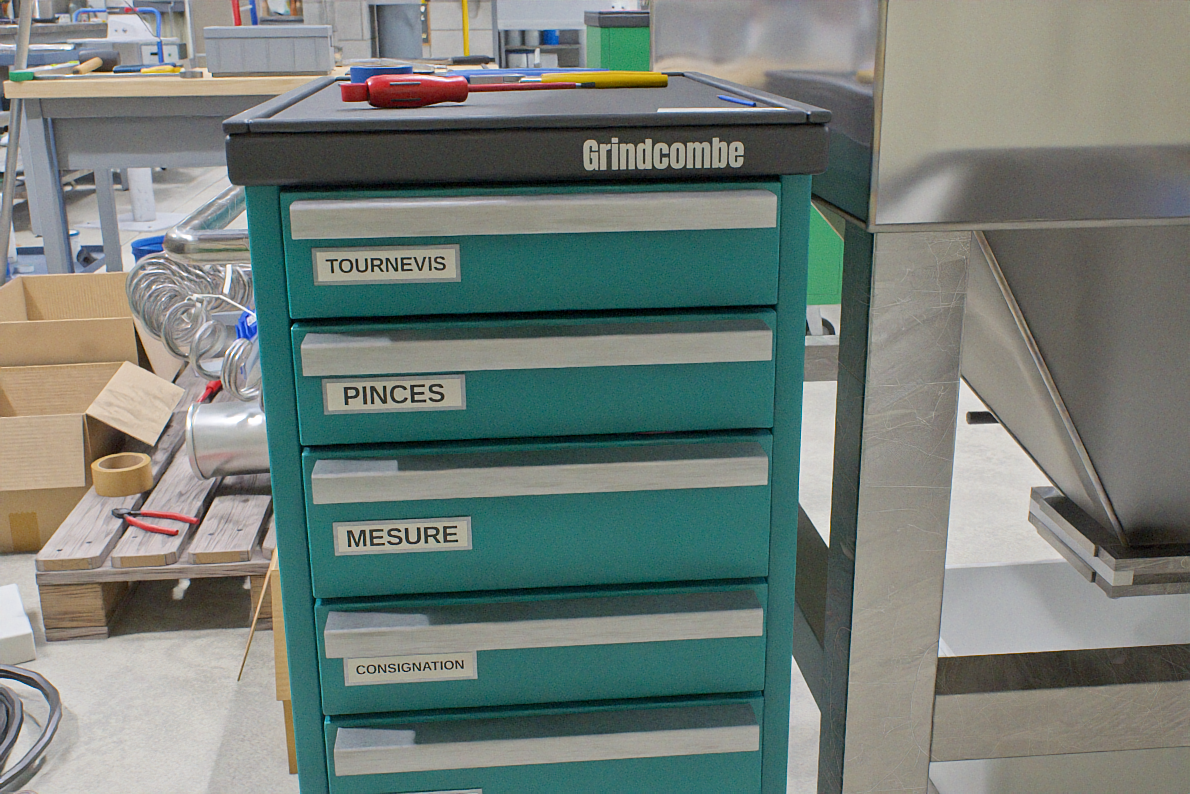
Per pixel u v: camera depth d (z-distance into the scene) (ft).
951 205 2.767
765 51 3.676
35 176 10.370
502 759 2.857
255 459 7.222
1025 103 2.704
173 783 5.425
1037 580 5.790
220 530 6.856
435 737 2.859
